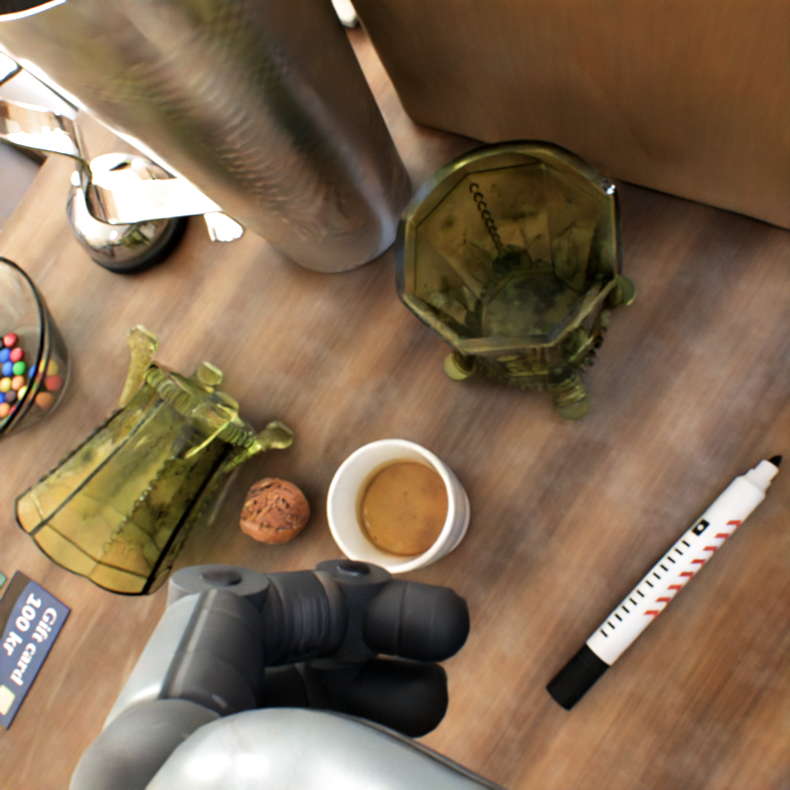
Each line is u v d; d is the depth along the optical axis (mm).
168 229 467
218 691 81
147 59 232
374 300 421
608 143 358
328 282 434
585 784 329
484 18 308
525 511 366
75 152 318
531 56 319
